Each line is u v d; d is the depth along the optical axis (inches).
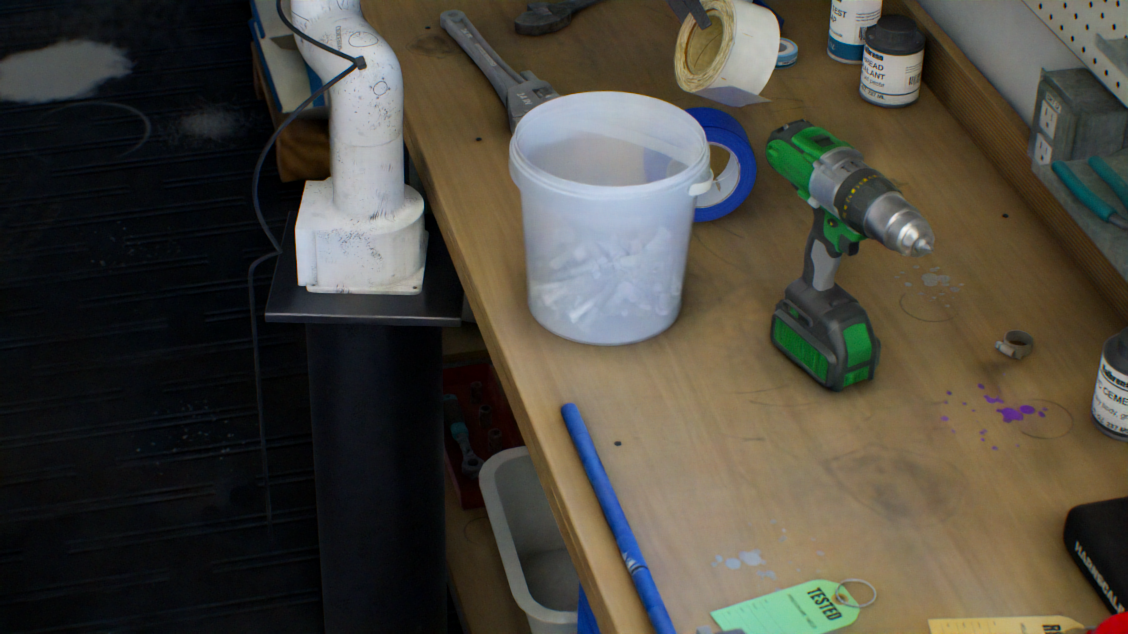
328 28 89.55
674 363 80.86
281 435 134.71
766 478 75.13
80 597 121.68
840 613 69.23
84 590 122.19
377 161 90.03
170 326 144.58
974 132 95.12
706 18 85.42
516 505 113.92
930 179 92.62
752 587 70.32
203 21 183.08
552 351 81.40
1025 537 72.59
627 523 72.19
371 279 92.28
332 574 102.34
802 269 86.44
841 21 100.58
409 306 91.78
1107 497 74.44
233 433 134.80
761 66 84.40
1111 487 74.92
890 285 85.56
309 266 92.41
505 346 81.63
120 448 133.31
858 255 87.39
